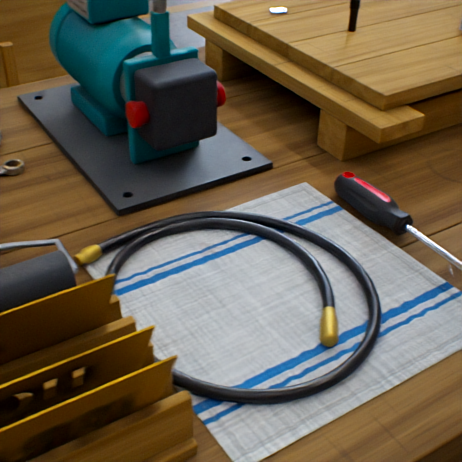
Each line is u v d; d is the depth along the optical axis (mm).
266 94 892
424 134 805
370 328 525
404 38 834
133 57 708
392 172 735
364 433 459
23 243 583
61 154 759
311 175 729
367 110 713
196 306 557
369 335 518
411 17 898
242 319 546
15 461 372
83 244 626
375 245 627
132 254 612
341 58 780
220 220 640
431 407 478
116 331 467
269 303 561
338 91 751
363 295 571
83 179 717
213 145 763
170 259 607
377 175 730
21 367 438
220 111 851
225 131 791
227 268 598
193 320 544
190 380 480
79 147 756
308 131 810
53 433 364
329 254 615
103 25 737
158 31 660
